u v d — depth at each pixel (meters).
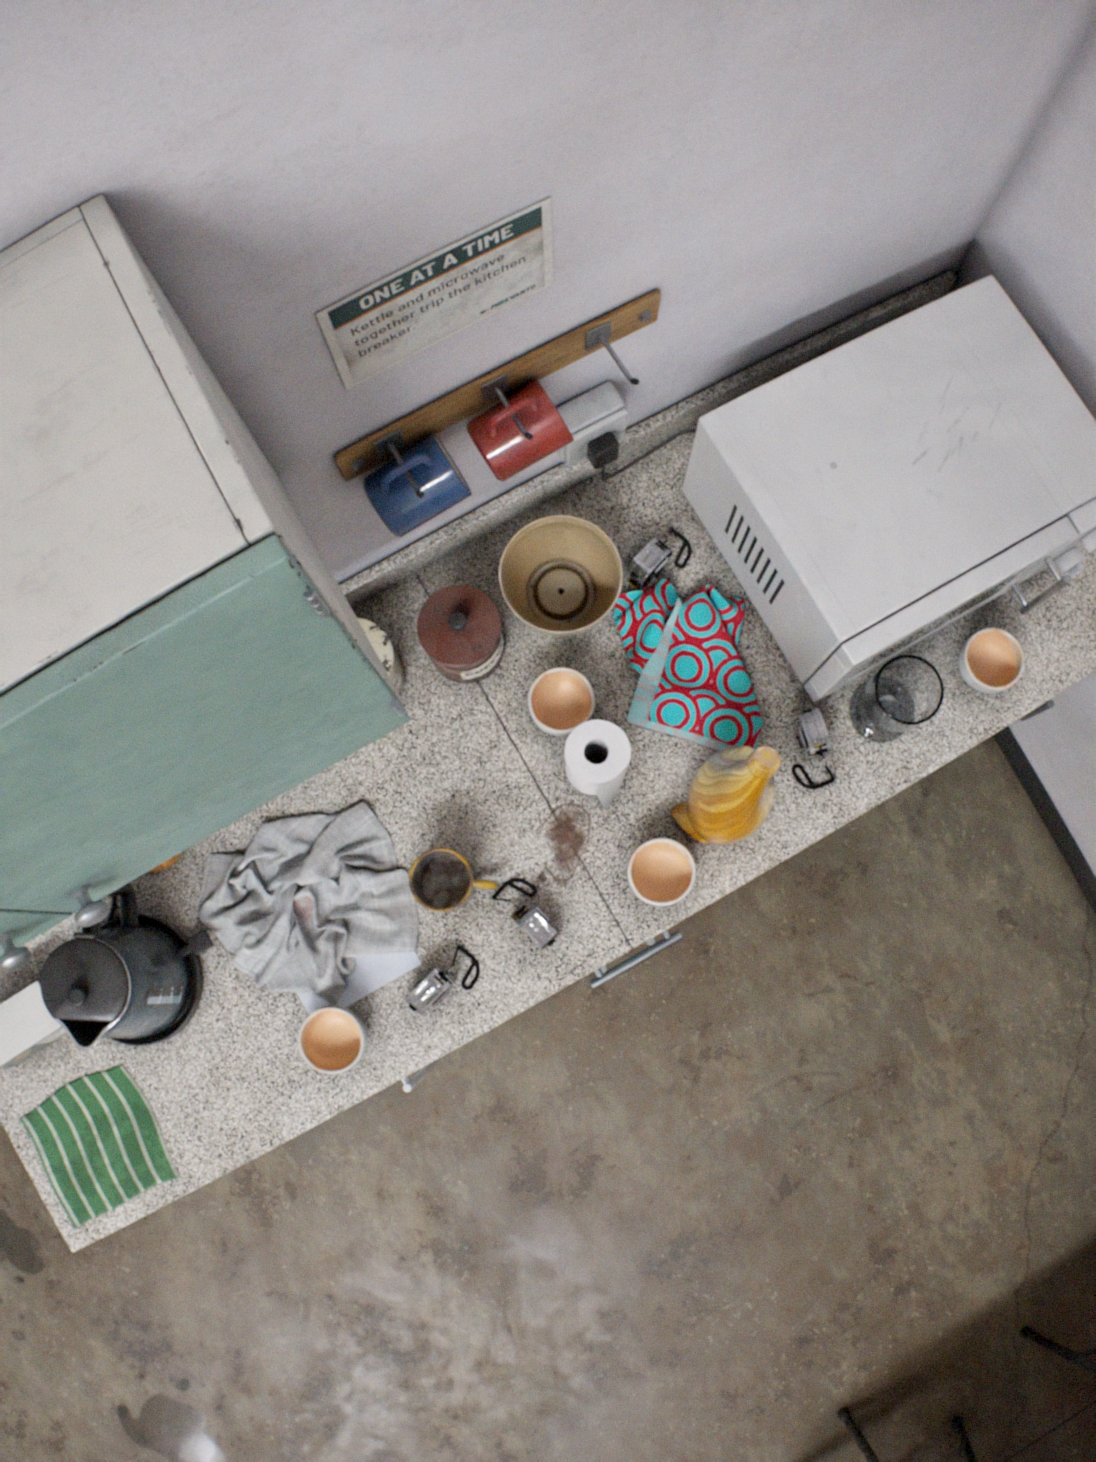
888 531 1.466
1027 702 1.712
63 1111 1.624
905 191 1.390
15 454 0.693
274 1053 1.640
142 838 1.080
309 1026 1.610
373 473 1.344
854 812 1.689
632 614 1.711
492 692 1.710
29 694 0.674
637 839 1.683
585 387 1.487
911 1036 2.528
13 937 1.148
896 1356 2.430
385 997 1.652
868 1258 2.462
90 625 0.678
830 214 1.355
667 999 2.538
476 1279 2.454
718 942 2.555
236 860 1.655
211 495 0.689
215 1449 2.390
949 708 1.710
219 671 0.796
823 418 1.486
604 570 1.694
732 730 1.688
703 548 1.740
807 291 1.552
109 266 0.711
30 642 0.677
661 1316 2.444
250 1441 2.395
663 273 1.295
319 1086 1.634
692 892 1.673
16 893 1.010
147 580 0.682
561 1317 2.443
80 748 0.779
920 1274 2.456
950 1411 2.410
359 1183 2.481
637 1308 2.447
